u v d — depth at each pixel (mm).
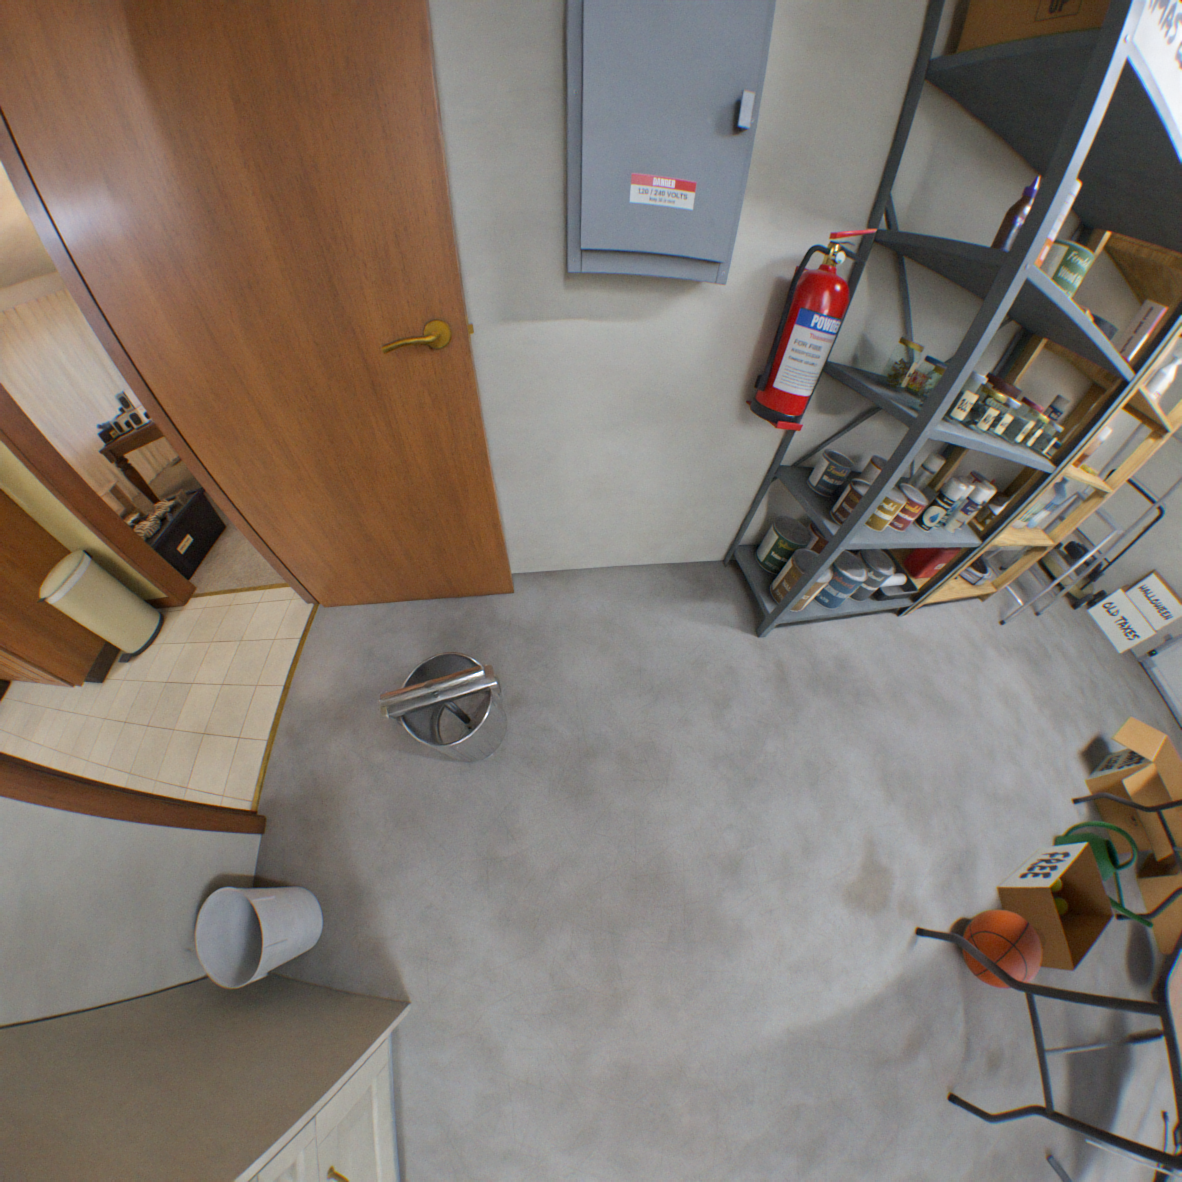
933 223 369
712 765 934
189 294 377
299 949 535
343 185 327
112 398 1831
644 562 1437
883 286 530
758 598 1199
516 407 847
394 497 912
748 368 766
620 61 220
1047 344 442
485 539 1091
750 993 534
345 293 479
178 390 519
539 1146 320
